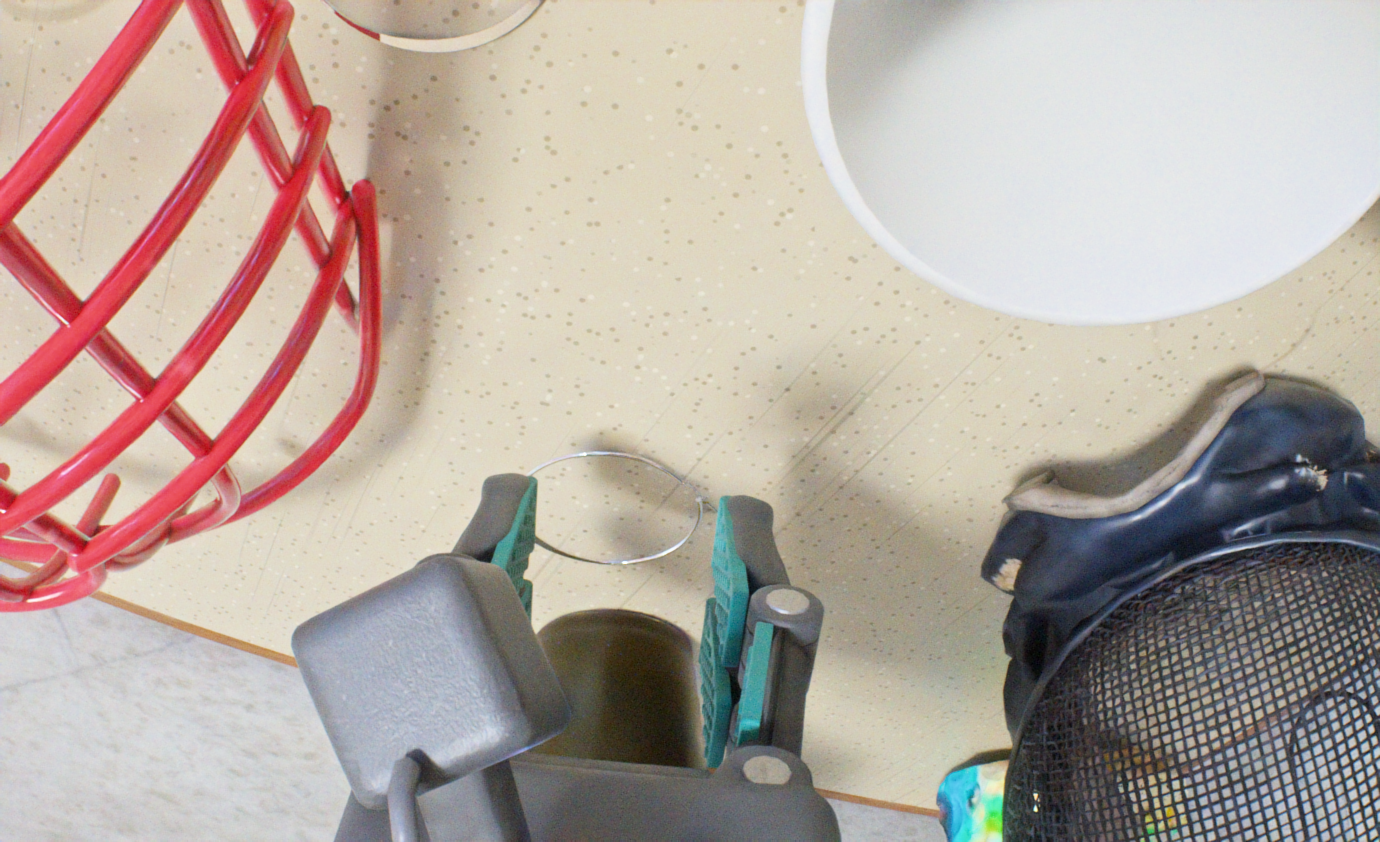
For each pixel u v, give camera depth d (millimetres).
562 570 384
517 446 334
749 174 259
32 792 361
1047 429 327
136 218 265
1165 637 270
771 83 240
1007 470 342
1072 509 288
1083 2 176
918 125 151
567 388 315
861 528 365
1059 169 156
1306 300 285
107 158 249
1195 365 306
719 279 284
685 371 309
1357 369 306
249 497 275
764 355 304
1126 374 309
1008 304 139
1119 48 167
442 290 286
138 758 398
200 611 414
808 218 269
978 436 330
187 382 196
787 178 259
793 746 200
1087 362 305
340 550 378
